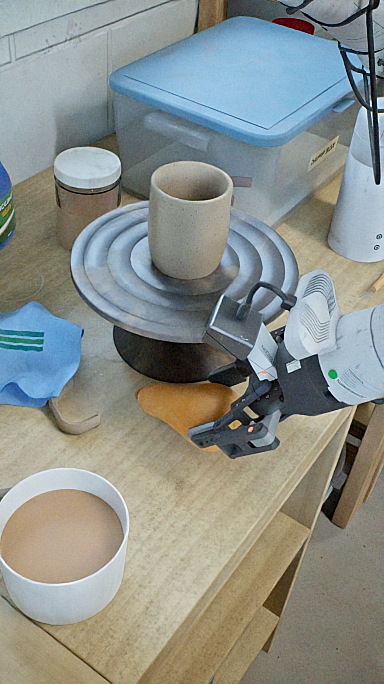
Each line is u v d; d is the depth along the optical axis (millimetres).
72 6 991
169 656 669
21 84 996
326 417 774
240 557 678
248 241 806
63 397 767
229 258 779
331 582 1553
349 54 1082
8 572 541
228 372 713
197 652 958
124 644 577
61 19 1004
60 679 553
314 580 1554
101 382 787
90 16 1049
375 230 954
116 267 753
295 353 549
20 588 548
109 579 565
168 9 1196
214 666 946
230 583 1035
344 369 565
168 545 646
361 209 938
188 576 625
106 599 588
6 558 572
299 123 901
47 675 555
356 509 1655
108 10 1075
